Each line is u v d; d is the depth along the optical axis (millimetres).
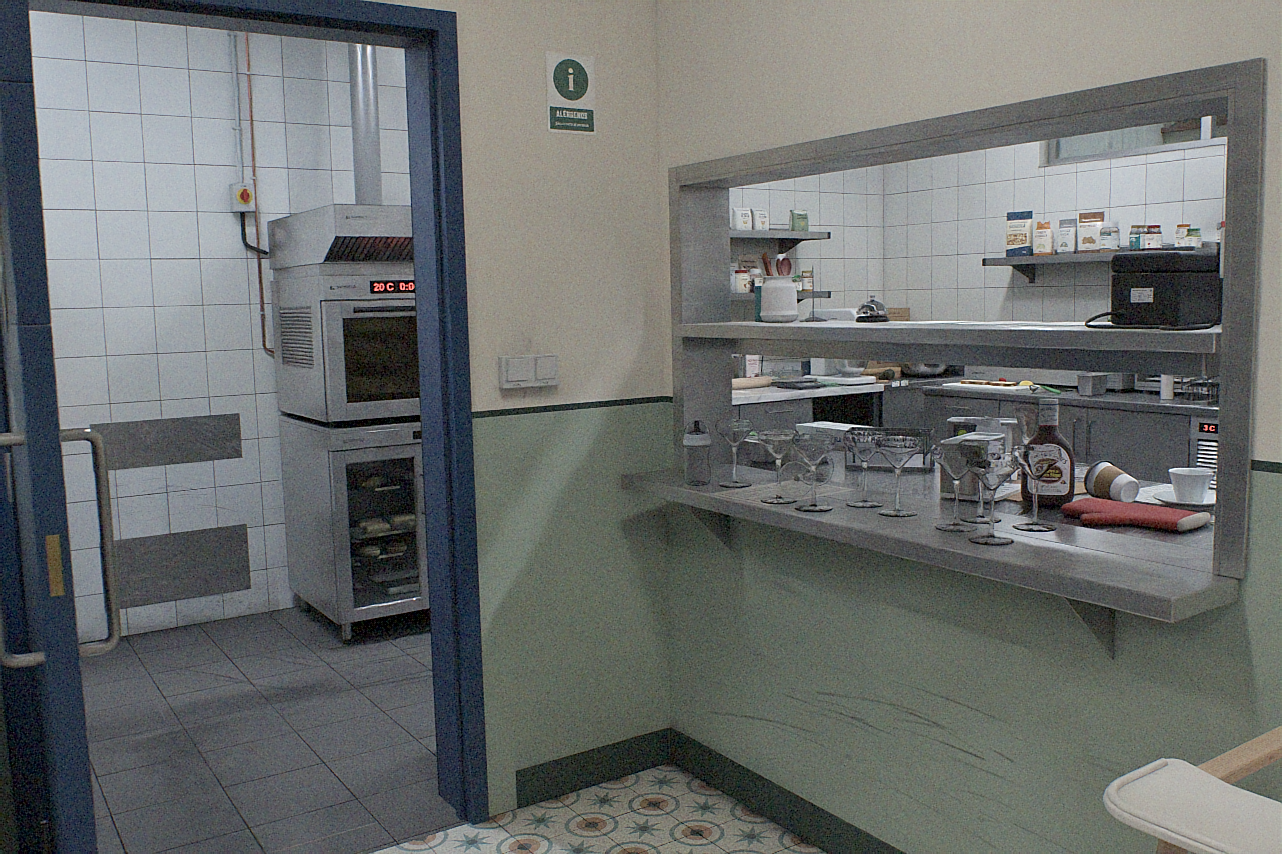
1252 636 1781
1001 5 2087
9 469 2218
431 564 2981
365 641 4509
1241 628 1795
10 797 2292
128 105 4481
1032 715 2163
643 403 3113
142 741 3499
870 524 2284
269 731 3568
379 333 4953
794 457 3028
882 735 2520
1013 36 2071
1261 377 1736
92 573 4551
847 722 2615
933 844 2413
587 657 3078
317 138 4925
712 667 3059
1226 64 1727
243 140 4748
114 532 4586
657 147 3069
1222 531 1798
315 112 4911
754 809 2939
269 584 4969
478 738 2884
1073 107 1964
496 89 2783
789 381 5870
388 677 4068
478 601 2851
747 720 2945
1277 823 1262
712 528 2903
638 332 3084
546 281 2909
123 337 4545
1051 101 2001
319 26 2548
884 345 2539
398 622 4770
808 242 6604
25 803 2291
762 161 2689
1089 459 5063
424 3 2658
